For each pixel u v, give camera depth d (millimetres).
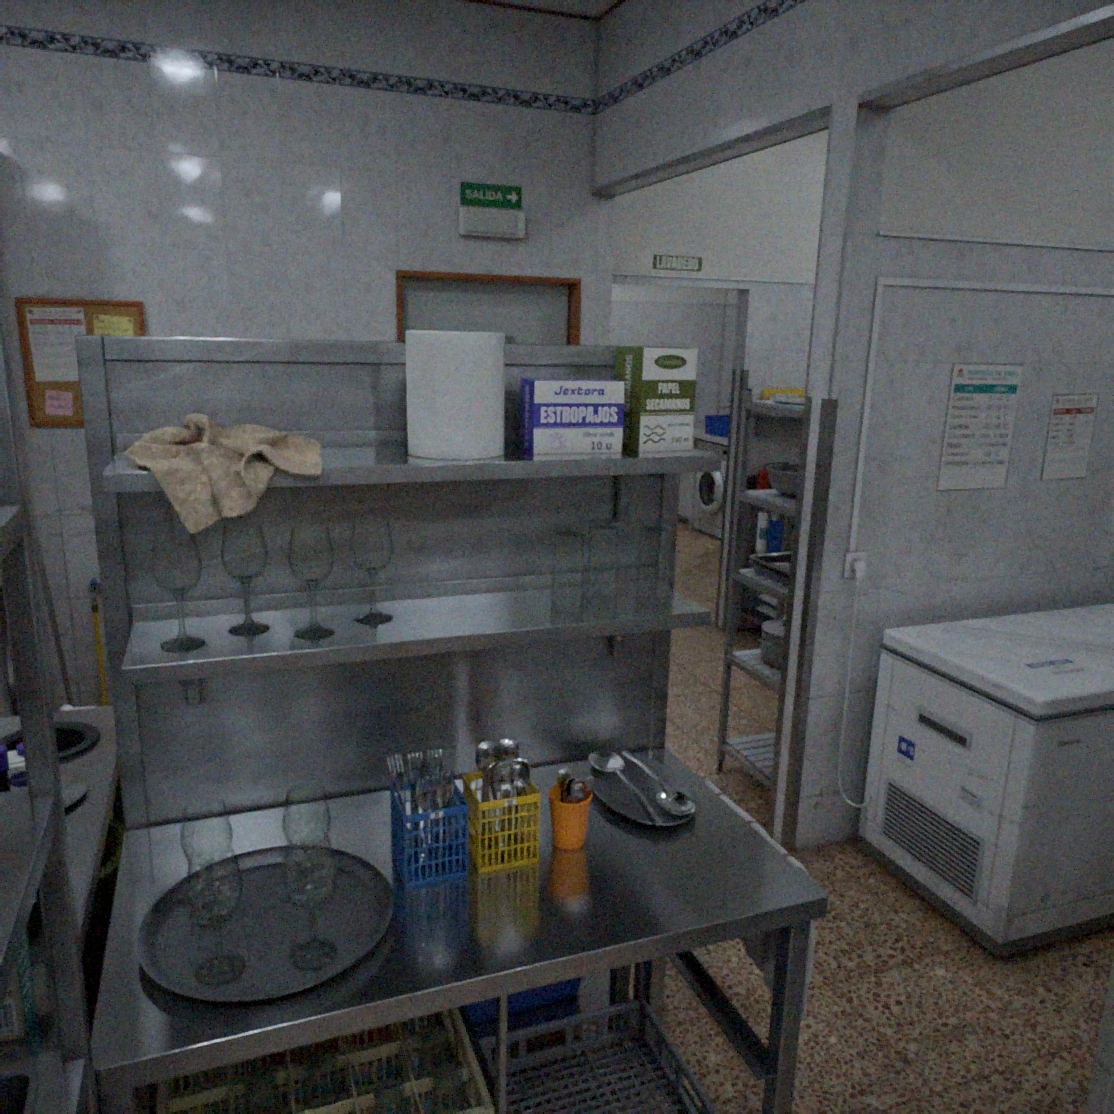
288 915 1429
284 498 1637
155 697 1639
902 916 2878
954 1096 2201
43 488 3884
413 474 1466
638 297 8570
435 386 1493
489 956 1354
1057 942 2775
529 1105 2143
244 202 3900
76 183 3671
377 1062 1623
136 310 3842
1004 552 3253
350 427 1649
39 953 1342
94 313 3790
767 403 3337
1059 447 3225
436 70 4048
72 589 4017
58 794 988
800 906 1502
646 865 1595
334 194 4018
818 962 2656
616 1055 2137
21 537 899
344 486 1670
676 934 1421
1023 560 3295
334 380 1620
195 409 1550
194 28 3691
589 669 1946
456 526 1765
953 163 2795
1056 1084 2246
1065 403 3186
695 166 3656
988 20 2190
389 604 1724
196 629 1557
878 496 2994
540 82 4218
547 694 1924
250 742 1720
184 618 1614
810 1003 2493
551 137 4294
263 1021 1219
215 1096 1472
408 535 1735
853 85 2645
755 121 3113
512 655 1873
